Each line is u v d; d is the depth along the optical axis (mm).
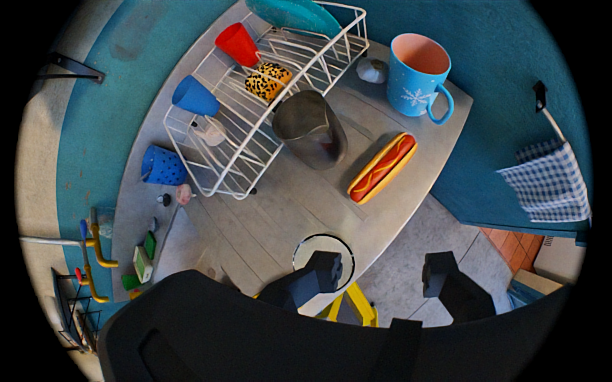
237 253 357
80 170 207
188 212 428
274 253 331
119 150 311
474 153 374
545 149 98
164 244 481
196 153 444
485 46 121
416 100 226
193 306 52
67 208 180
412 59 228
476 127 298
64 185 160
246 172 374
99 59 127
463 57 185
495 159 299
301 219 322
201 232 402
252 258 345
